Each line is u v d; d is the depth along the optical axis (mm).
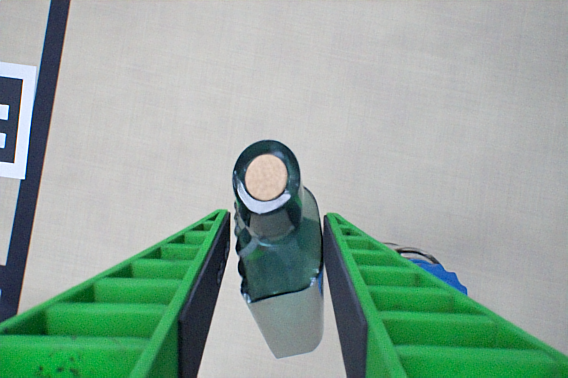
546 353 78
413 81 479
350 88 480
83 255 477
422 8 482
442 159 475
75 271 476
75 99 484
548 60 478
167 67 484
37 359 74
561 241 469
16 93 485
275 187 130
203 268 110
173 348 83
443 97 478
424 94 478
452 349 77
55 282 476
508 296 468
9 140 483
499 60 478
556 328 465
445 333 88
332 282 134
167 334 78
